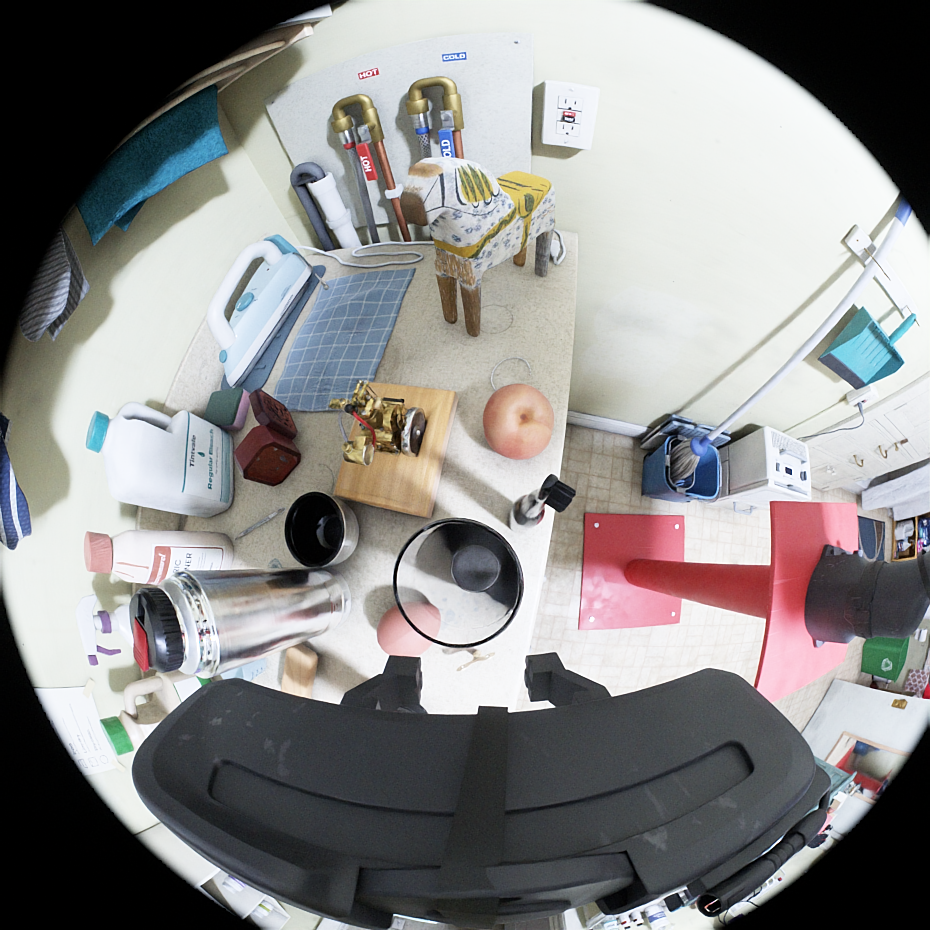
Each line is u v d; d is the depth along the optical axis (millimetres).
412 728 69
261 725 54
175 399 321
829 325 296
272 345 418
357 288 433
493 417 302
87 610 108
